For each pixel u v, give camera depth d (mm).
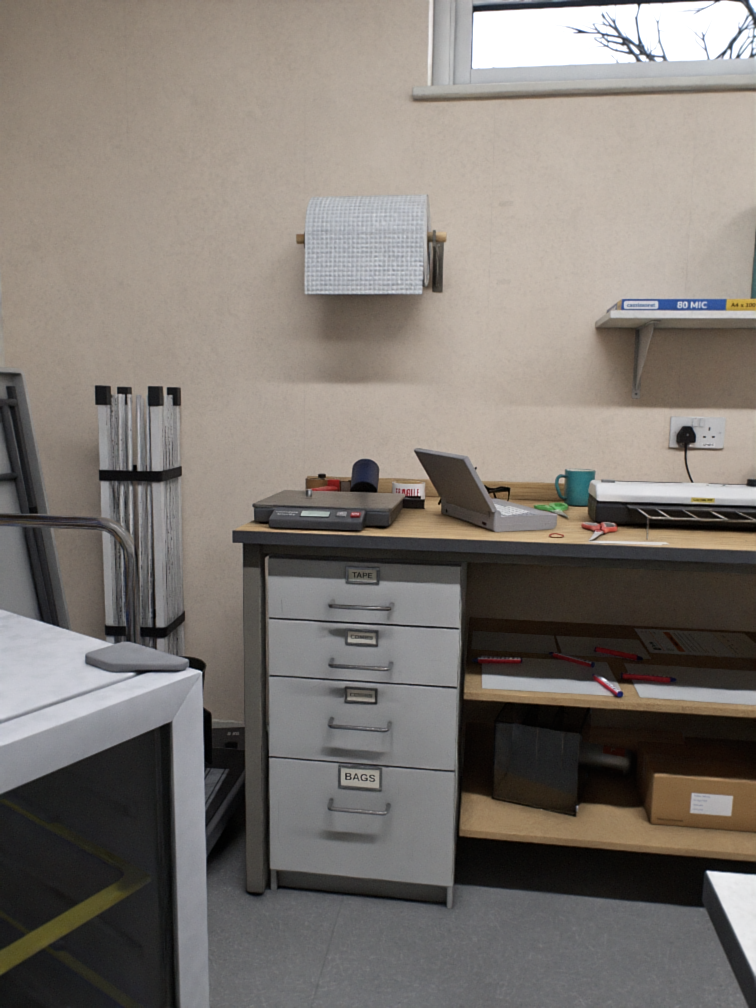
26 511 2218
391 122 2100
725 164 2000
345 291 1913
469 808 1777
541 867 1862
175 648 2291
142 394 2304
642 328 2038
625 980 1497
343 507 1637
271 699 1672
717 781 1683
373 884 1743
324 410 2235
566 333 2113
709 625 2169
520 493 2159
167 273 2243
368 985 1475
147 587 2247
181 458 2315
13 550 2185
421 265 1879
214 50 2137
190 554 2354
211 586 2359
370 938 1606
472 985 1479
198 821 789
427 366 2177
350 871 1703
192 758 774
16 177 2265
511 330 2132
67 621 2356
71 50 2192
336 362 2211
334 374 2217
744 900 511
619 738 2046
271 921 1654
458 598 1584
